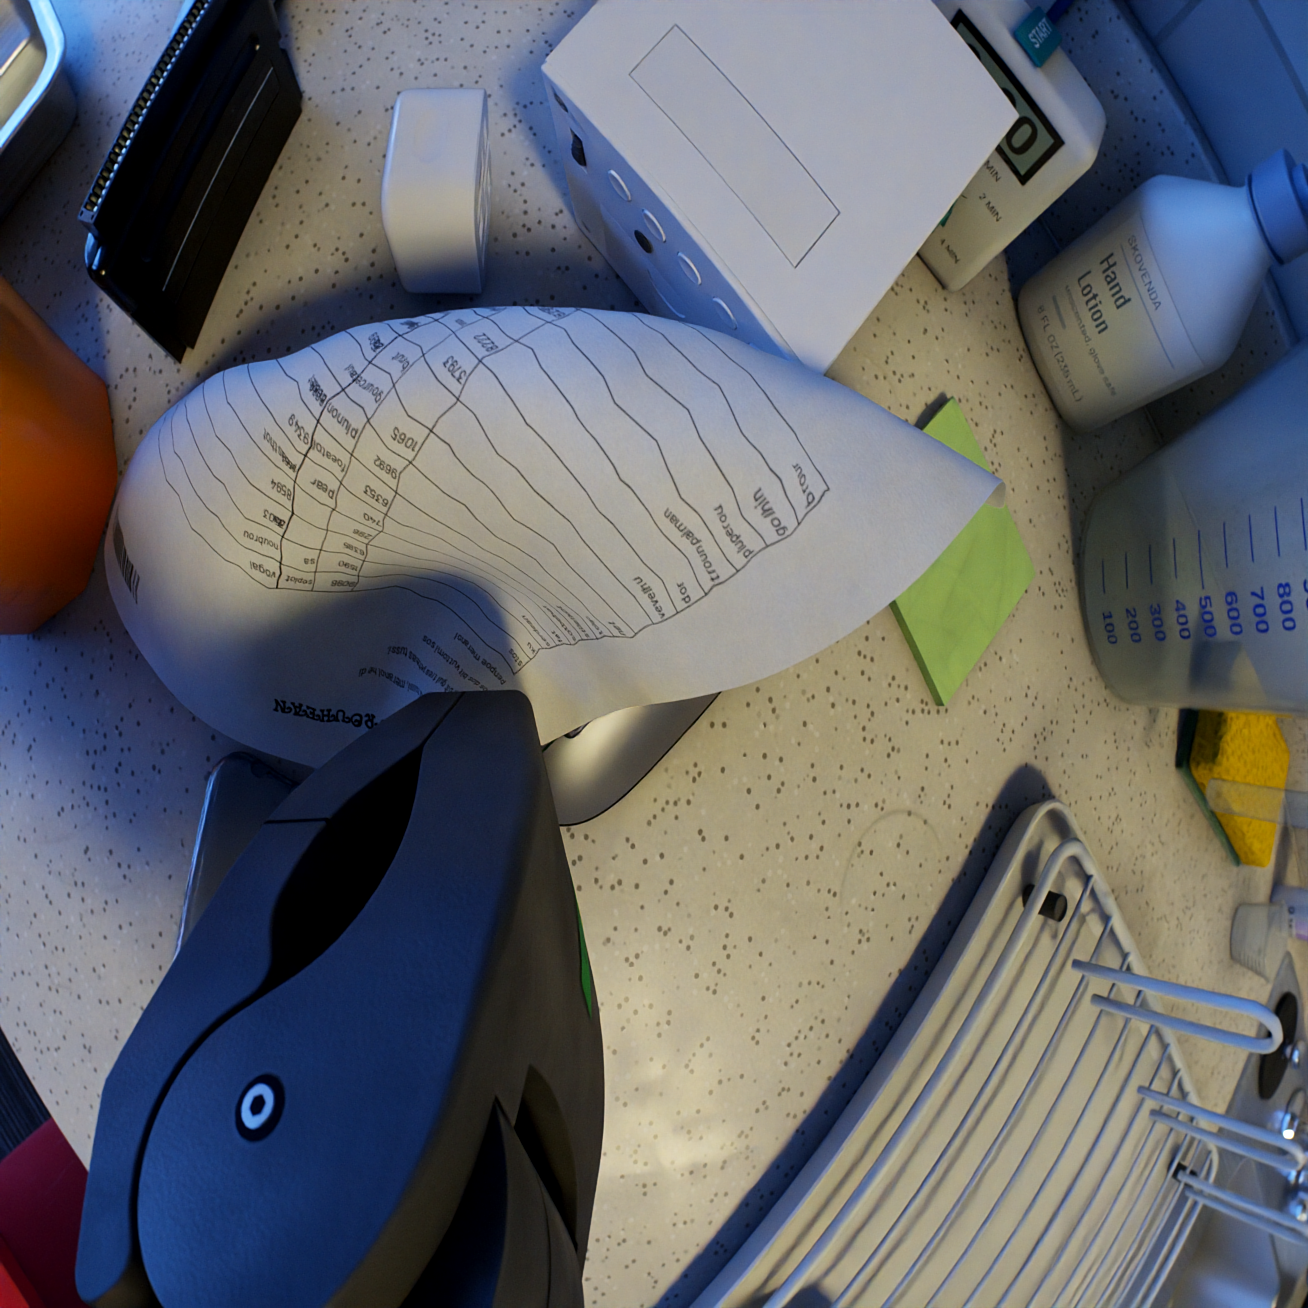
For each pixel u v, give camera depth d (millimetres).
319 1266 50
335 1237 53
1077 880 231
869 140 133
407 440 117
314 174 210
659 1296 199
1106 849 242
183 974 81
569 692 179
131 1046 71
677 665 139
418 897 89
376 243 212
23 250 187
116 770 184
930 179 133
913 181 133
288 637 159
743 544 114
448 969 79
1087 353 220
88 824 181
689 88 135
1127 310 191
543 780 120
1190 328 167
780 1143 210
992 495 156
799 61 132
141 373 195
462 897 88
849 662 227
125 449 192
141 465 155
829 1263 205
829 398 113
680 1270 201
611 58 135
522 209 221
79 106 195
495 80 224
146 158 143
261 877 96
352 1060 70
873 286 136
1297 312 166
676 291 178
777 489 109
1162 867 249
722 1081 209
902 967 222
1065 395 242
